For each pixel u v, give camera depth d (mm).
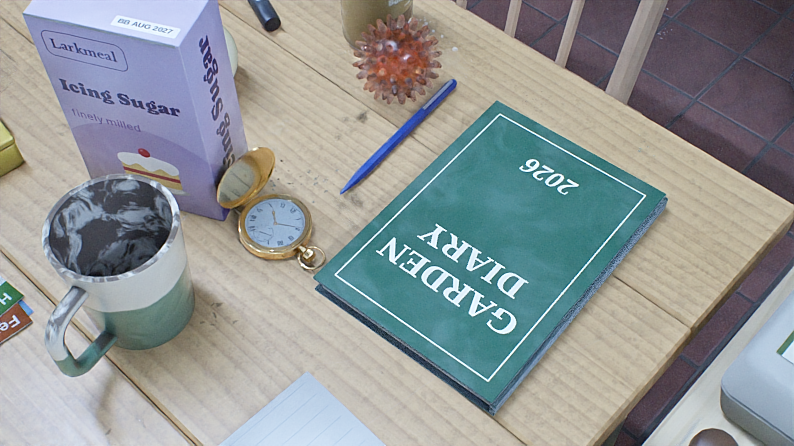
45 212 704
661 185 710
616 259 657
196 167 649
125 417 606
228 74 637
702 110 1762
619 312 646
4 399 615
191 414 606
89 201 604
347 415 597
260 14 809
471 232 668
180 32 564
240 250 681
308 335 639
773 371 562
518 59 791
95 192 602
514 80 777
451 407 607
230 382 619
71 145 743
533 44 1875
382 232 669
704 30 1889
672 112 1760
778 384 560
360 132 746
